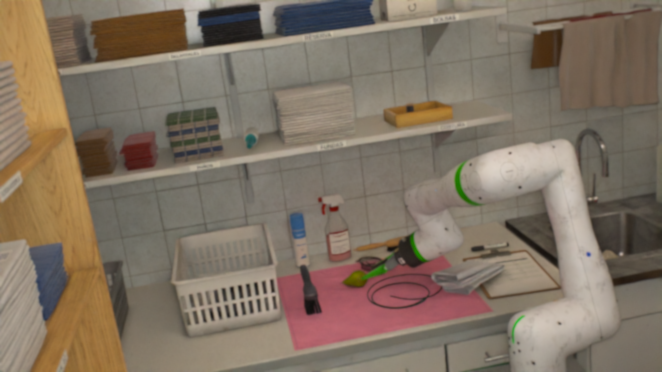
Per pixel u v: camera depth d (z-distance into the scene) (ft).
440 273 7.121
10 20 5.030
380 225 8.841
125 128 8.002
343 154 8.522
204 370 6.330
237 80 8.079
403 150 8.642
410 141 8.625
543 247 8.036
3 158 4.029
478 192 5.630
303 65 8.164
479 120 7.590
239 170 8.353
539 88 8.736
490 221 9.090
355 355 6.616
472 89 8.591
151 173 7.132
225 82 8.062
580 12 8.574
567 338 5.469
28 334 4.094
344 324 6.837
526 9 8.453
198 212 8.398
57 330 4.547
